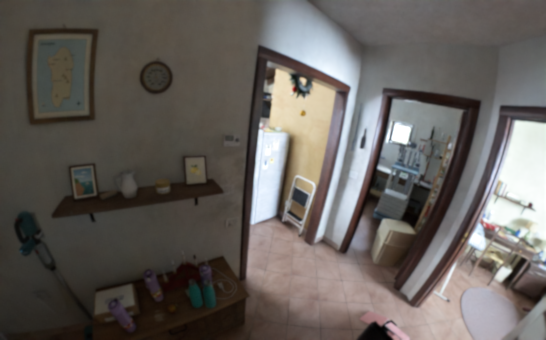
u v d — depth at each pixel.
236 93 1.046
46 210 0.533
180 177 1.002
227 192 1.238
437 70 1.150
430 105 3.057
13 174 0.387
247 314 1.308
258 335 1.130
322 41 1.311
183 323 0.773
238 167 1.239
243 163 1.254
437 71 1.152
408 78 1.387
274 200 2.814
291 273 1.845
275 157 2.519
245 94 1.085
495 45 0.676
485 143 0.926
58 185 0.563
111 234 0.807
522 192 1.320
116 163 0.746
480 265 1.759
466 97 1.000
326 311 1.391
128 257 0.905
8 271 0.365
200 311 0.875
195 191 0.929
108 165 0.721
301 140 2.502
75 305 0.682
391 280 1.742
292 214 2.655
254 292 1.549
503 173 1.568
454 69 1.026
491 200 1.732
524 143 1.264
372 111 1.762
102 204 0.630
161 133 0.856
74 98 0.517
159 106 0.803
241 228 1.443
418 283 1.400
